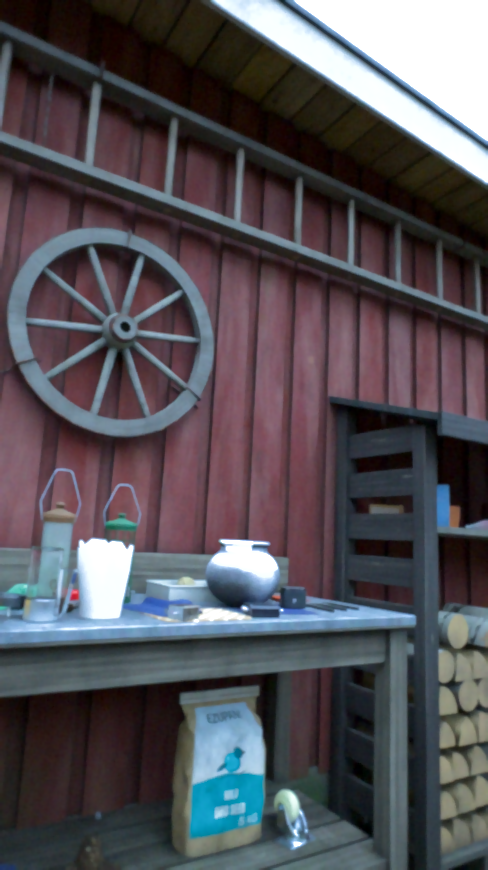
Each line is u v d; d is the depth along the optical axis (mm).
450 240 2644
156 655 1173
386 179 2613
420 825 1679
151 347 1880
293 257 2176
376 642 1487
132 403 1819
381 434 2060
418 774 1709
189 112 1959
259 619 1302
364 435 2134
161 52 2049
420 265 2654
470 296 2827
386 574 1949
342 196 2350
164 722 1742
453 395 2661
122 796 1649
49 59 1739
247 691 1562
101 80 1810
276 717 1855
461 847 1771
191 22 1946
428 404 2560
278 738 1849
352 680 2061
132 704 1716
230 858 1377
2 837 1418
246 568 1444
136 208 1921
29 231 1715
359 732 1976
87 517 1698
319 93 2179
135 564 1728
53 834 1444
